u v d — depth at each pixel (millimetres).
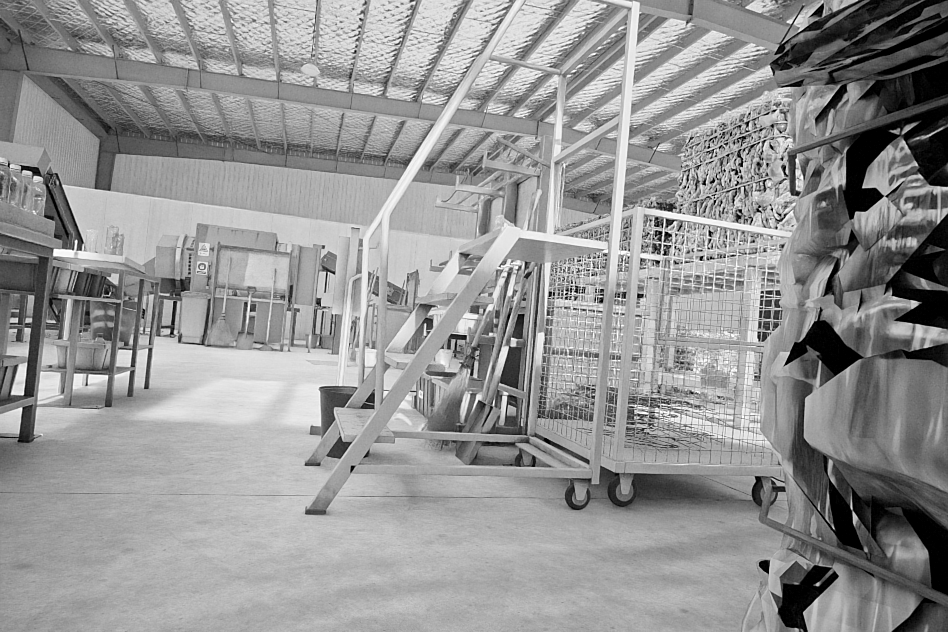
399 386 1955
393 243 16188
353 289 4341
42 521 1615
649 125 22239
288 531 1708
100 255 3403
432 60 18702
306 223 15549
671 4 13723
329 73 20016
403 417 4024
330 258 12154
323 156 30009
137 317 3847
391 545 1673
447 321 2000
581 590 1487
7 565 1339
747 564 1782
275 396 4477
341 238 4375
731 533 2078
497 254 2050
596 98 20908
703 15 13966
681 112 20429
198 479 2141
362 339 2545
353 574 1458
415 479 2419
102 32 17287
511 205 4047
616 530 1994
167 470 2221
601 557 1729
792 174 263
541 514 2097
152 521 1689
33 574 1307
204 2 15769
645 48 17121
